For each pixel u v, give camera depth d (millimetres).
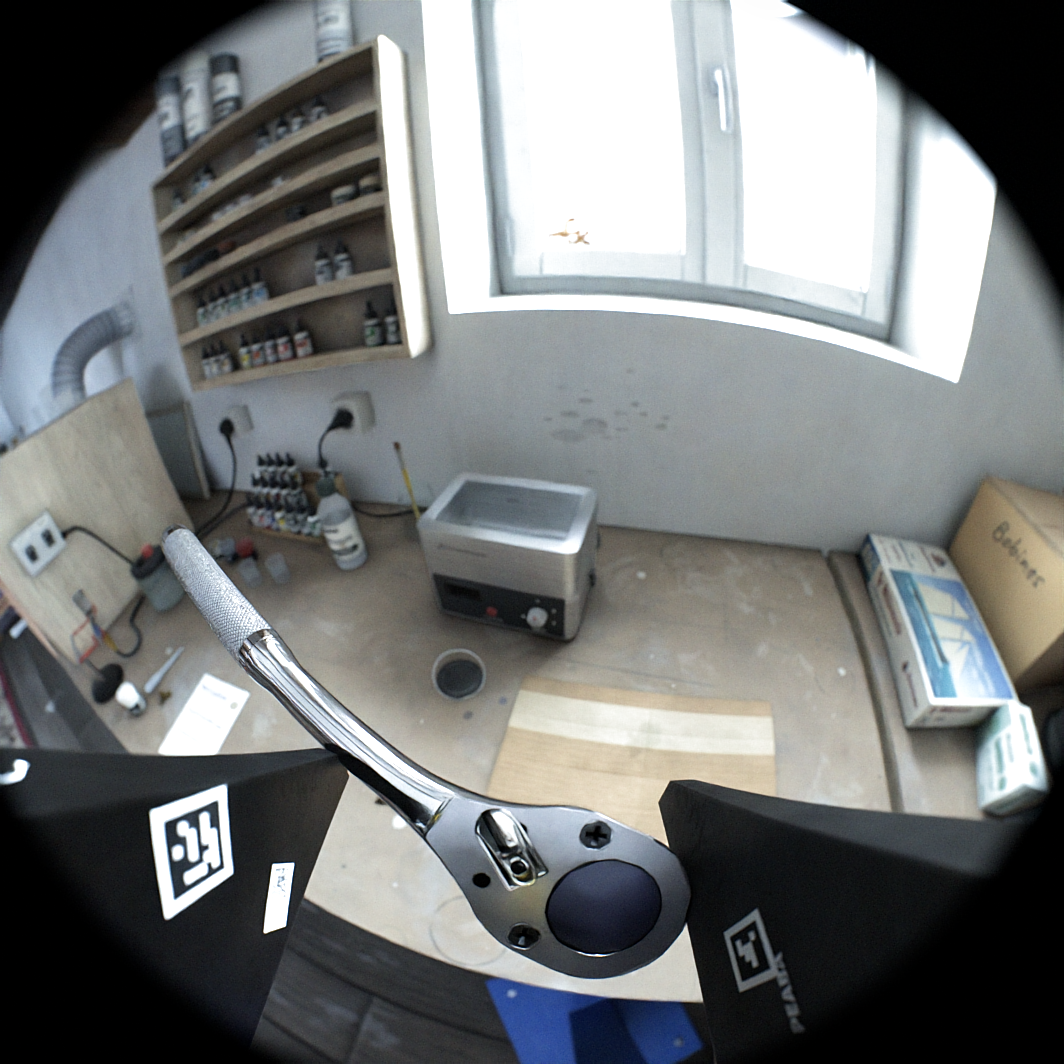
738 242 519
